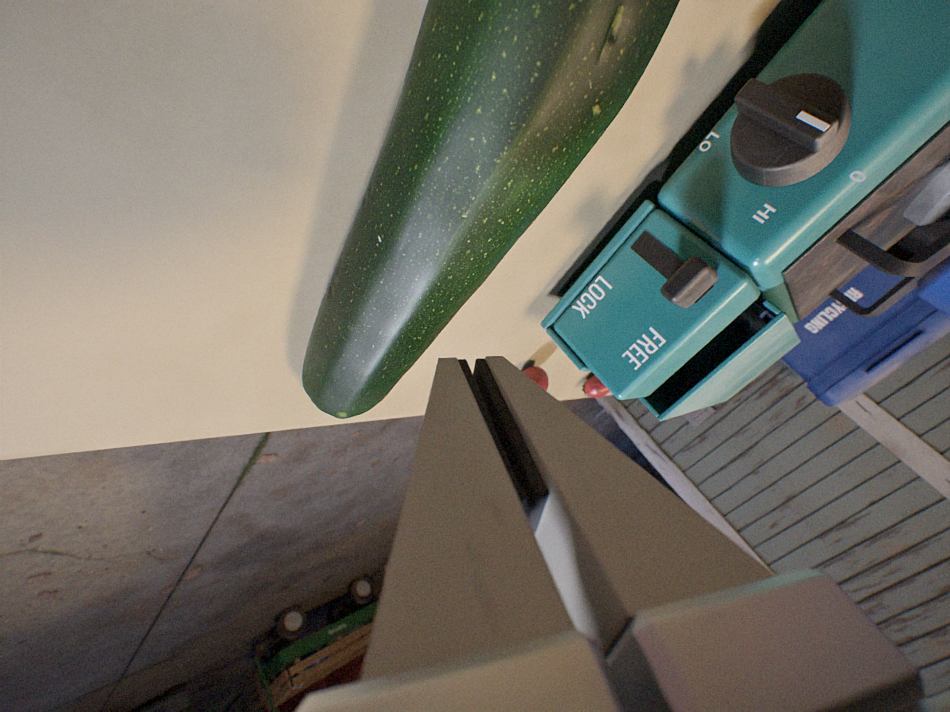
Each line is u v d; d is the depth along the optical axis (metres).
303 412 0.199
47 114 0.083
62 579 1.370
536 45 0.080
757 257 0.175
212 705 4.055
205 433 0.173
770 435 1.996
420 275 0.113
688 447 2.211
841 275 0.298
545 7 0.077
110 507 1.246
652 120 0.183
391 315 0.122
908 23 0.148
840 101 0.146
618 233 0.211
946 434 1.653
